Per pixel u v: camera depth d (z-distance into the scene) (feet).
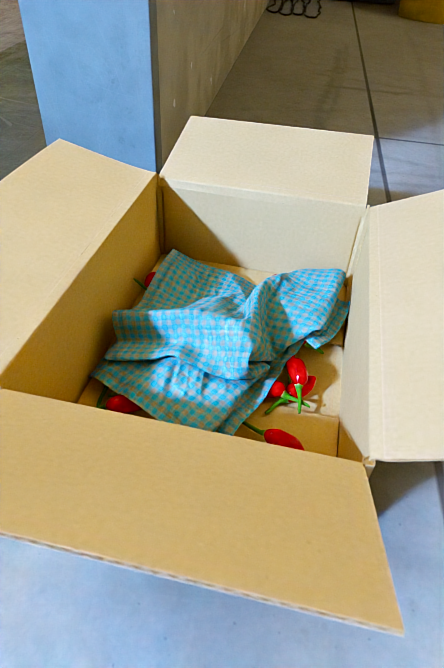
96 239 1.336
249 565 0.579
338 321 1.562
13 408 0.881
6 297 1.110
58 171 1.525
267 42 4.640
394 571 1.067
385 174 2.586
